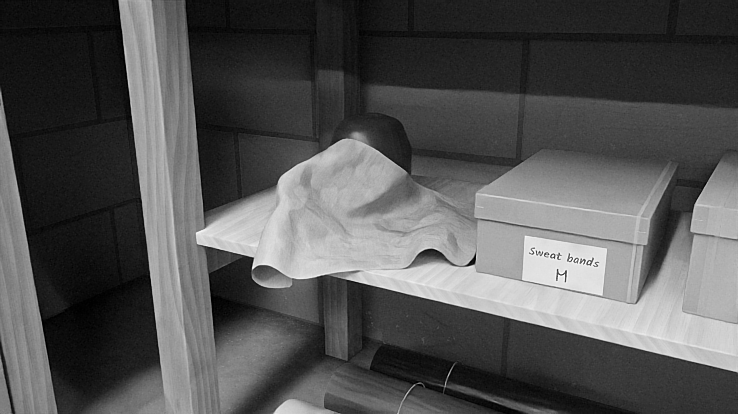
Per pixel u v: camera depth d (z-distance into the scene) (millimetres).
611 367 1186
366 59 1274
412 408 1074
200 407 985
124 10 819
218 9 1430
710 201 645
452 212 931
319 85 1226
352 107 1237
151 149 862
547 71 1103
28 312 888
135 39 823
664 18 994
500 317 1277
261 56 1405
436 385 1179
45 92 1479
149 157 868
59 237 1565
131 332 1504
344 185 919
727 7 948
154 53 812
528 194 743
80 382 1305
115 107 1648
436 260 816
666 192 777
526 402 1108
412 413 1069
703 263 651
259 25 1384
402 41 1225
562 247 716
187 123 875
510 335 1274
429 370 1198
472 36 1155
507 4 1108
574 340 1209
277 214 823
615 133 1074
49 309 1570
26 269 876
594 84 1070
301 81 1369
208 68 1491
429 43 1199
